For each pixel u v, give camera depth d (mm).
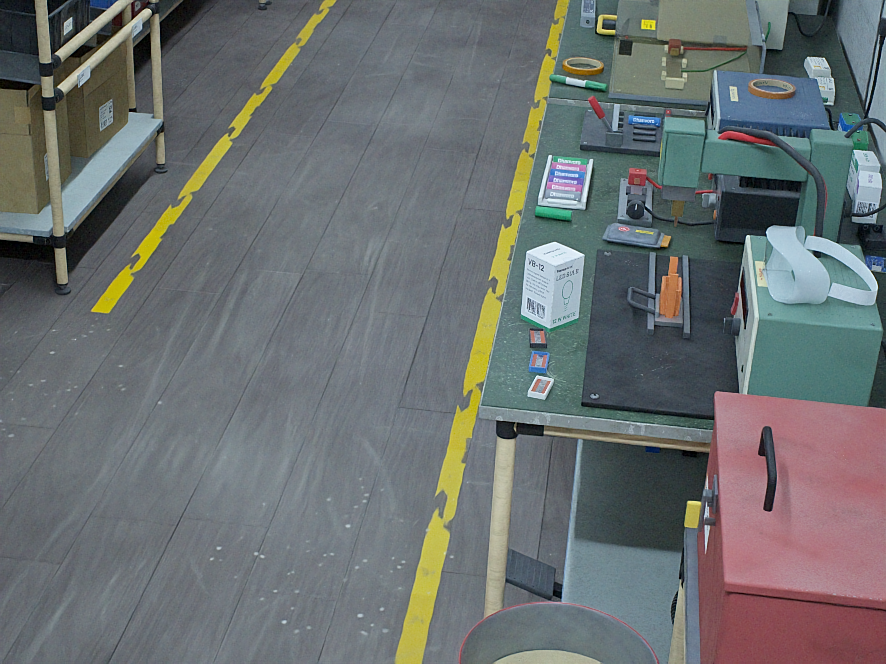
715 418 1946
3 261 4194
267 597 2937
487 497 3275
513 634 2094
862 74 3605
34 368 3680
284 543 3095
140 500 3207
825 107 3133
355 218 4560
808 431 1920
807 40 3779
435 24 6381
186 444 3409
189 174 4808
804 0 4029
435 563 3056
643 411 2131
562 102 3313
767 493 1748
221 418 3514
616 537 2662
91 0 4216
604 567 2583
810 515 1754
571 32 3750
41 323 3885
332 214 4579
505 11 6601
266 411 3550
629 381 2194
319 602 2931
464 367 3779
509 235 4497
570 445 3477
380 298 4096
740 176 2623
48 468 3299
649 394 2164
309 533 3129
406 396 3640
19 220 4000
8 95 3890
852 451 1882
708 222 2707
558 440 3494
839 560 1678
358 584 2986
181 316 3953
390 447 3435
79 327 3875
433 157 5031
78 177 4275
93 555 3031
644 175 2838
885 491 1805
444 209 4650
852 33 3826
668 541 2658
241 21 6296
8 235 3976
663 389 2178
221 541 3092
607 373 2212
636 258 2570
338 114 5357
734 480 1812
